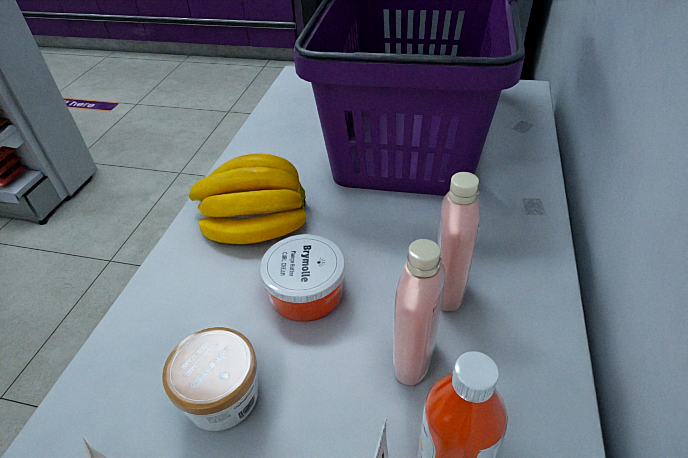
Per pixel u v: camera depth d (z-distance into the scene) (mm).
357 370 551
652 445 436
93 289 1842
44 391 1536
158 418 521
